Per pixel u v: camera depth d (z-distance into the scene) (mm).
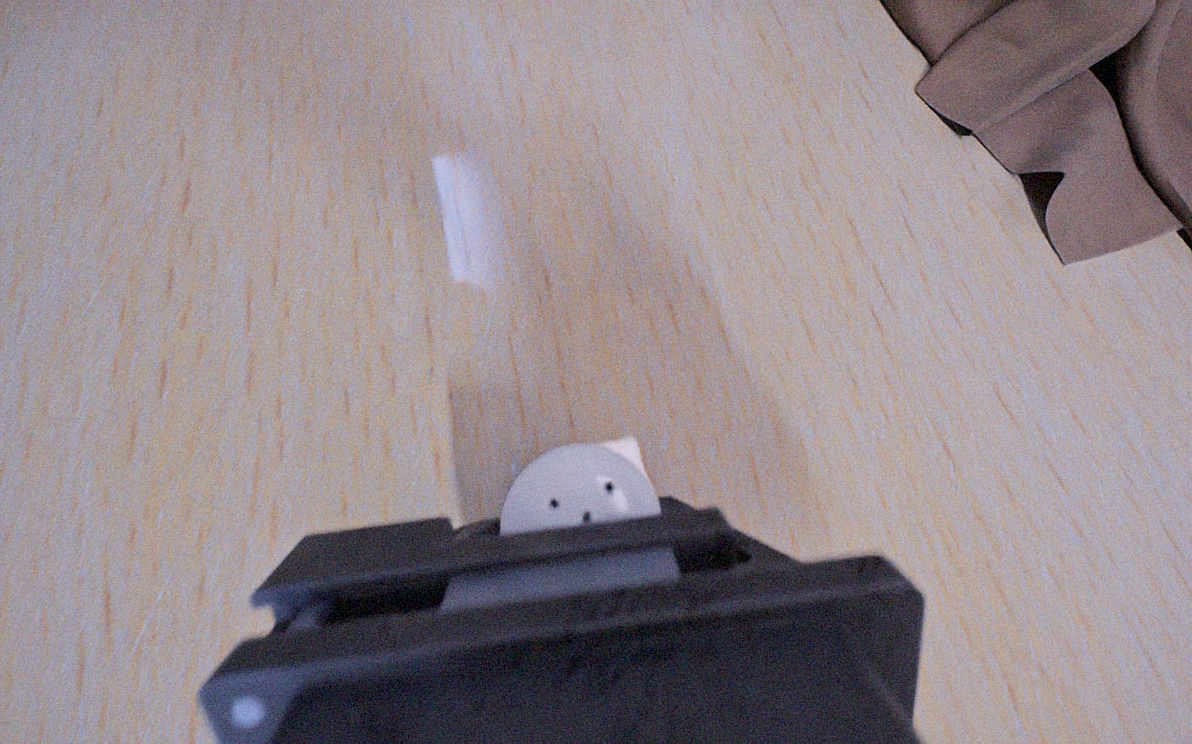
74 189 230
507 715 56
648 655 62
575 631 63
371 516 185
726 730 51
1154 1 232
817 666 57
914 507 195
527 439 198
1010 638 180
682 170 249
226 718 63
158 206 229
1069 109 262
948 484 199
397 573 78
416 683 62
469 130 252
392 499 188
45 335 205
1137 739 171
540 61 272
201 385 200
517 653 63
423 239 229
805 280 230
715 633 64
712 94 269
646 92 267
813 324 222
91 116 245
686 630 64
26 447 189
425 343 211
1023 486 200
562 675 60
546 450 197
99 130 242
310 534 93
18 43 260
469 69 267
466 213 235
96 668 165
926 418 208
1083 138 247
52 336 205
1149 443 209
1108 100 257
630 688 57
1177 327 229
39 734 158
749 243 236
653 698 56
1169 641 182
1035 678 176
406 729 56
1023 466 203
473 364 208
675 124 260
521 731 54
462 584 77
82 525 180
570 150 251
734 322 220
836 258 235
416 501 188
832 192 248
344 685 63
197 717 161
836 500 195
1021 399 213
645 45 280
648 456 198
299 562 84
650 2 292
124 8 272
